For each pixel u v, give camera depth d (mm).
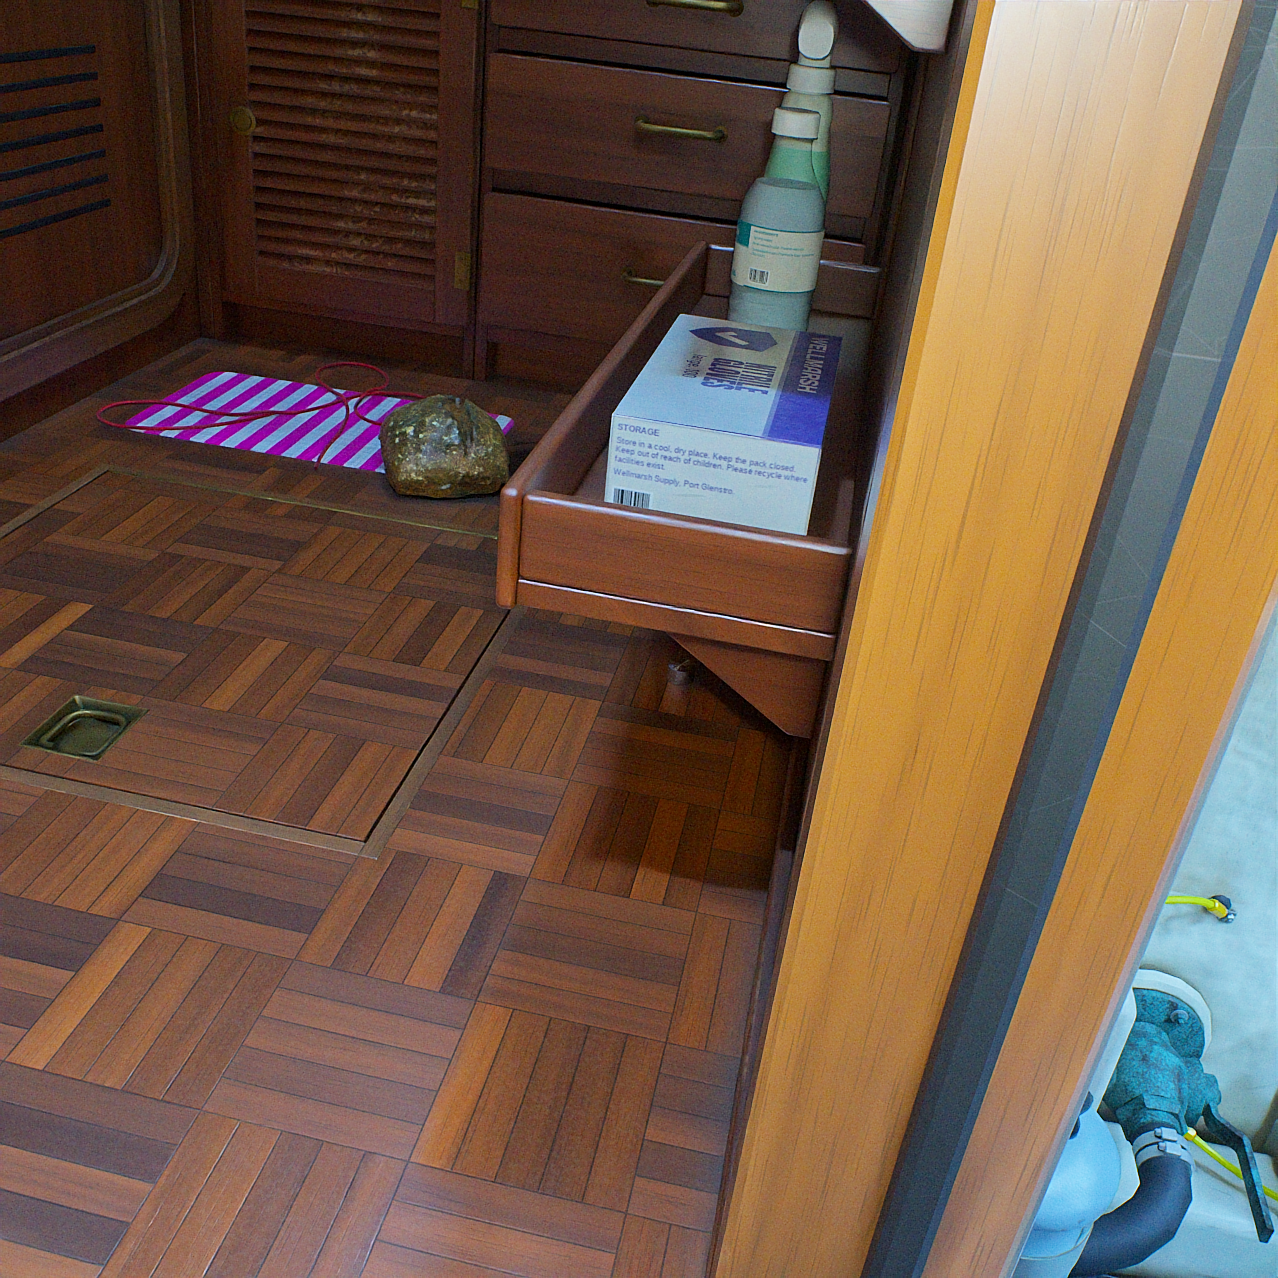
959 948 332
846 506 782
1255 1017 1266
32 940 769
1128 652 269
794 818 849
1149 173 236
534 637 1158
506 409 1688
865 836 321
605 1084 718
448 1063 719
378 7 1558
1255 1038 1274
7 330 1411
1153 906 317
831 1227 396
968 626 288
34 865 827
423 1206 637
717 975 803
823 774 317
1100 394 257
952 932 330
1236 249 226
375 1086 700
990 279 250
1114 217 241
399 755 977
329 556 1260
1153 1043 1216
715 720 1066
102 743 978
